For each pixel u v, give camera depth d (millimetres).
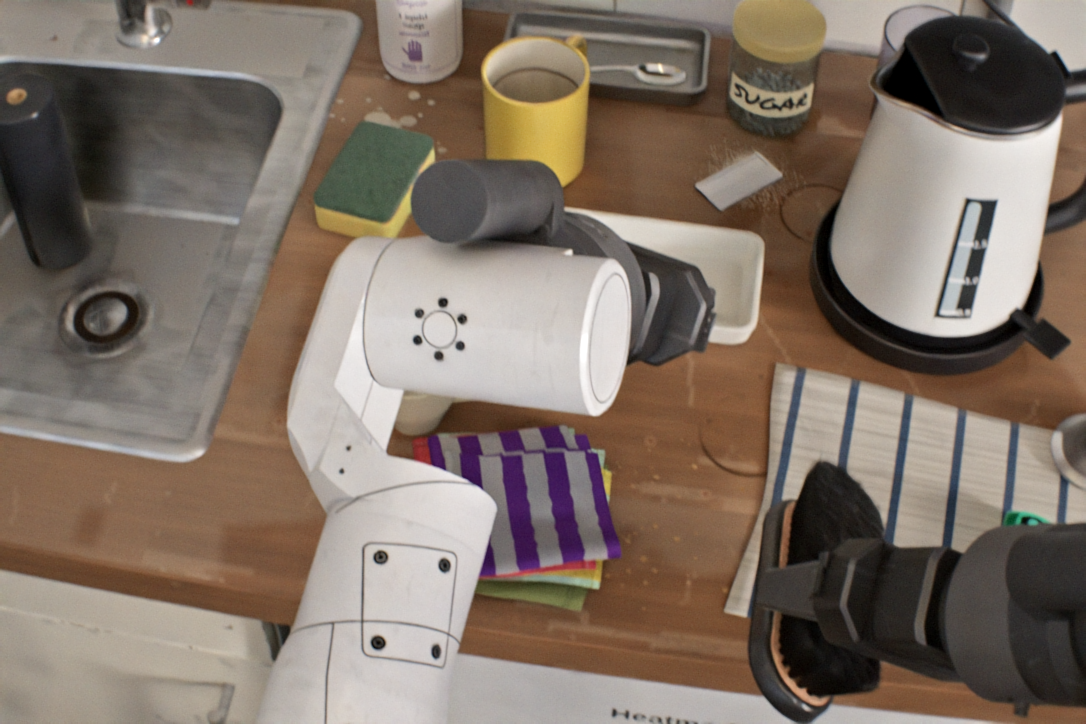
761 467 1069
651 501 1051
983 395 1109
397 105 1289
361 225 1180
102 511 1039
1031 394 1110
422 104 1290
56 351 1340
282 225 1199
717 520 1042
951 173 1000
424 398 1030
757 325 1147
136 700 1289
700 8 1344
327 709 565
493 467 1045
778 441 1081
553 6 1377
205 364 1115
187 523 1034
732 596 1005
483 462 1047
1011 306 1100
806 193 1232
